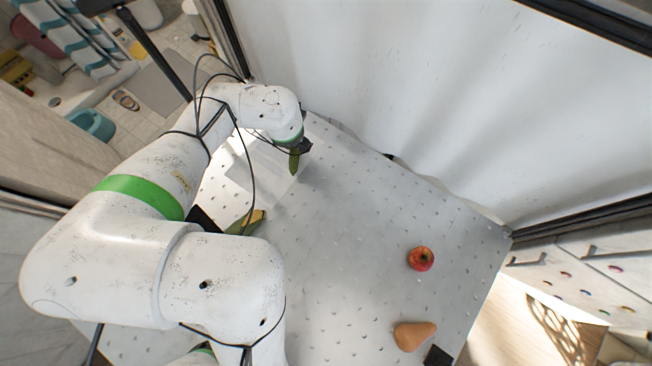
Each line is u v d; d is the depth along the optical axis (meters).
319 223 0.897
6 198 0.790
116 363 0.770
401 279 0.835
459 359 1.524
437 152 0.794
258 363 0.367
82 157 1.399
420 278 0.836
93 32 1.837
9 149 0.938
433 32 0.508
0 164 0.841
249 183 0.947
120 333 0.796
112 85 2.136
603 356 1.515
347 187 0.937
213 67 2.238
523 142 0.588
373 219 0.899
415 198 0.921
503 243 0.868
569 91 0.455
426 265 0.788
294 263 0.855
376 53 0.634
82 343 1.426
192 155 0.479
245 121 0.642
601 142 0.499
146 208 0.372
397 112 0.751
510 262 1.329
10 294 0.949
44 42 2.037
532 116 0.532
